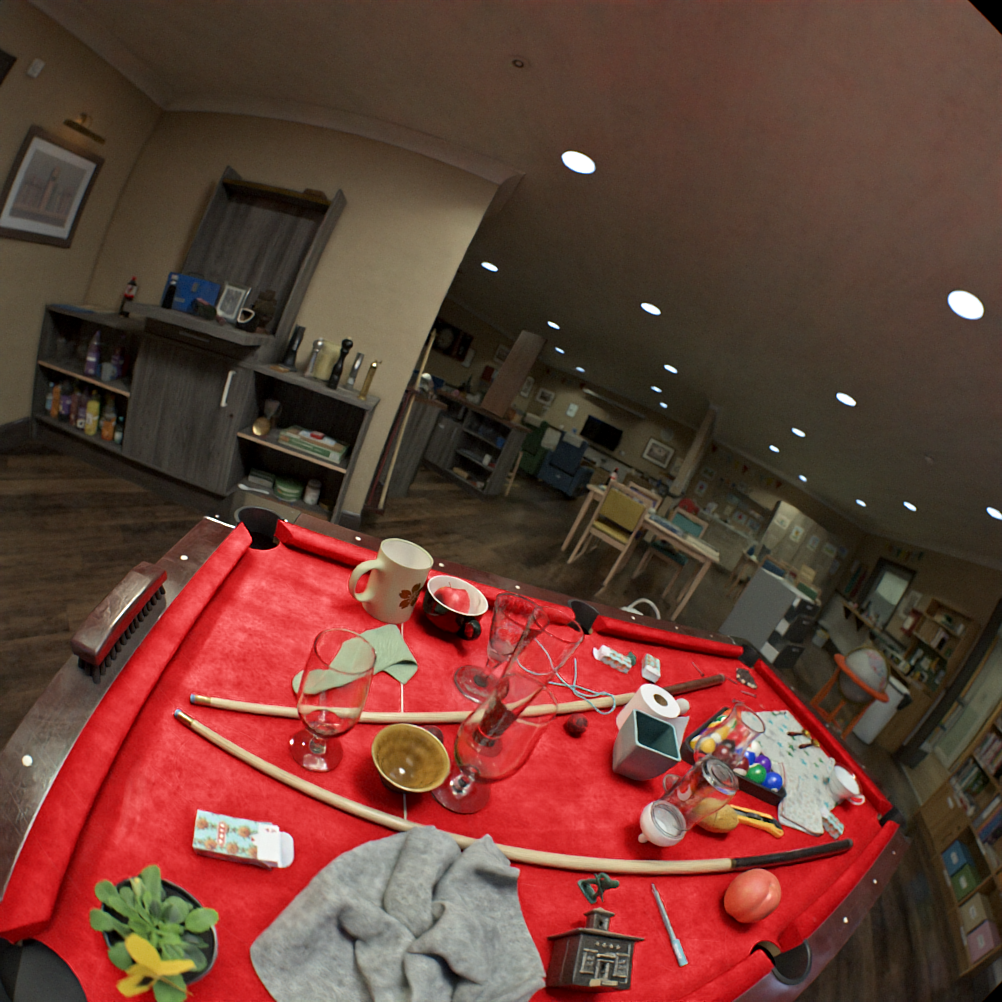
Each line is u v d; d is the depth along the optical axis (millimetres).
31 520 1047
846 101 334
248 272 1764
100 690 252
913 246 609
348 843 289
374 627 640
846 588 5600
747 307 2004
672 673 892
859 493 4145
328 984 139
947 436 1349
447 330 6480
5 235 612
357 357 1963
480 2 544
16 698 511
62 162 689
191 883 170
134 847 166
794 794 508
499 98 1105
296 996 117
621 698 684
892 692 2163
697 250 1724
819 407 2688
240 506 710
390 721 461
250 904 183
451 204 1834
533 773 472
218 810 252
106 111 709
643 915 275
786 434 4181
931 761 2111
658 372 5159
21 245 768
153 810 210
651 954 220
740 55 422
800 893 283
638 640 1000
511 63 848
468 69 942
